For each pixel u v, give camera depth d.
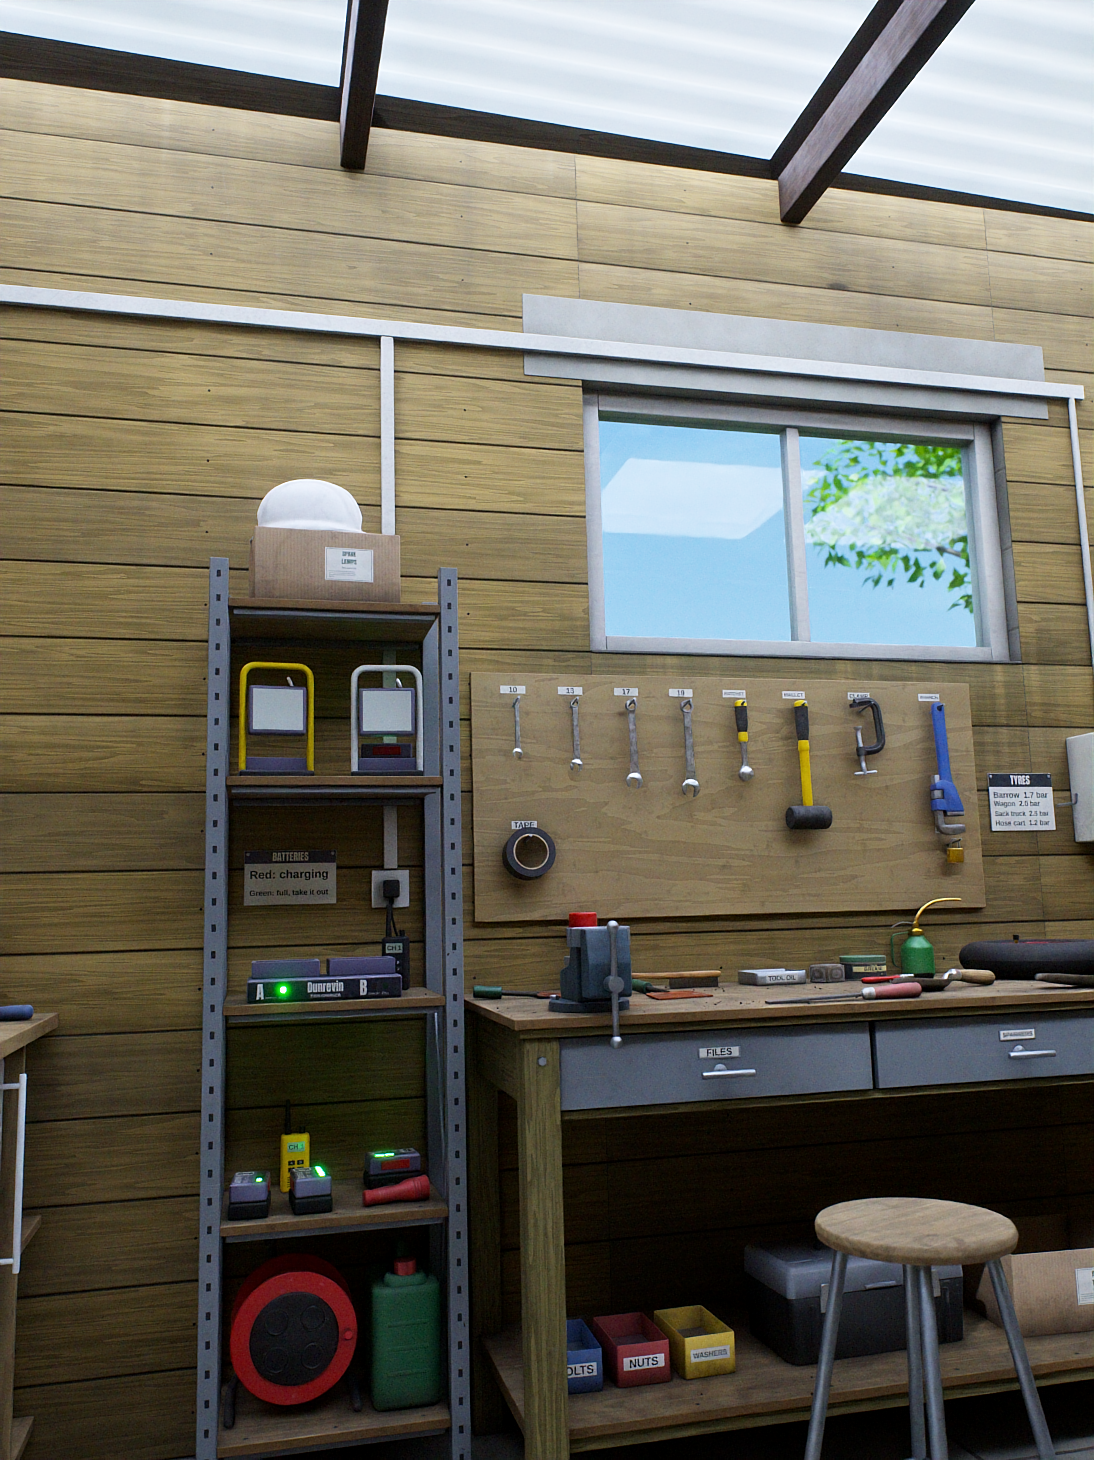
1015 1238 1.723
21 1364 2.345
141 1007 2.495
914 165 3.332
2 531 2.567
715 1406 2.097
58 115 2.731
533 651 2.820
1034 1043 2.280
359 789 2.362
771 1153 2.779
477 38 2.803
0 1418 2.088
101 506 2.625
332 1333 2.250
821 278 3.167
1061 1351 2.307
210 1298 2.150
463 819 2.719
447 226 2.926
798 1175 2.787
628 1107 2.083
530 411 2.907
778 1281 2.319
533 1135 2.015
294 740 2.653
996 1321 2.455
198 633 2.636
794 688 2.949
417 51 2.880
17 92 2.716
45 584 2.572
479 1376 2.469
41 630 2.556
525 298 2.945
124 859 2.529
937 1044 2.231
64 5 2.710
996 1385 2.232
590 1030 2.057
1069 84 2.988
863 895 2.912
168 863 2.550
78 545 2.601
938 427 3.245
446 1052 2.319
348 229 2.862
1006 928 3.015
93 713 2.558
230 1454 2.123
